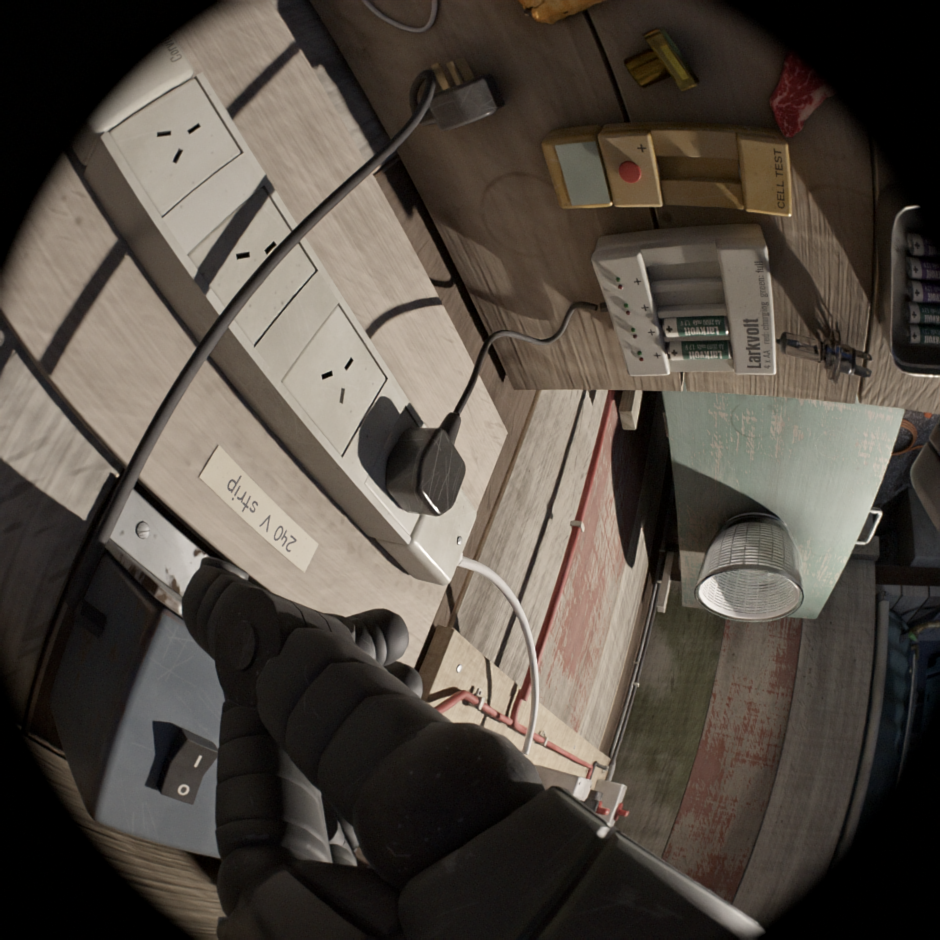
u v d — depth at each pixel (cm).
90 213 12.8
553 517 65.1
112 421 16.1
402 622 11.6
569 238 33.7
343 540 29.6
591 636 86.9
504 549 53.3
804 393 34.1
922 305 19.6
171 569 20.5
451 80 25.4
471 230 36.4
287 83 20.6
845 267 23.4
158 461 18.5
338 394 24.0
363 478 25.9
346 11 21.3
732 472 82.3
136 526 18.6
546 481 62.2
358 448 25.5
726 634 130.9
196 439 20.3
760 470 78.3
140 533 18.7
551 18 18.4
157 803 10.5
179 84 12.3
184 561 21.2
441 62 24.3
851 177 17.9
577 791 57.9
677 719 122.8
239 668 5.6
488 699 47.5
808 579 97.4
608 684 105.3
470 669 43.9
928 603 101.0
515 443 54.2
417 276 34.0
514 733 54.1
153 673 11.4
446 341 37.8
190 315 18.1
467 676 43.5
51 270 11.8
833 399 32.6
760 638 124.3
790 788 91.3
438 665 39.6
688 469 87.3
